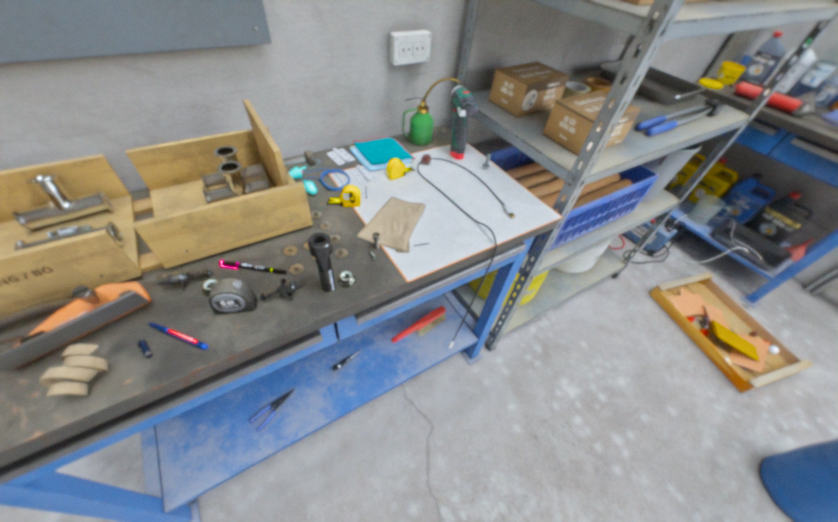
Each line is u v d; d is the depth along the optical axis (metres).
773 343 1.694
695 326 1.755
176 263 0.668
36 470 0.550
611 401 1.452
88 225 0.668
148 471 0.994
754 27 0.790
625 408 1.437
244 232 0.701
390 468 1.216
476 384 1.453
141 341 0.561
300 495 1.141
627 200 1.307
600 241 1.306
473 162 1.047
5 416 0.480
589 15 0.698
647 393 1.491
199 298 0.638
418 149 1.074
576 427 1.367
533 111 1.081
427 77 1.075
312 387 1.198
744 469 1.313
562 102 0.911
